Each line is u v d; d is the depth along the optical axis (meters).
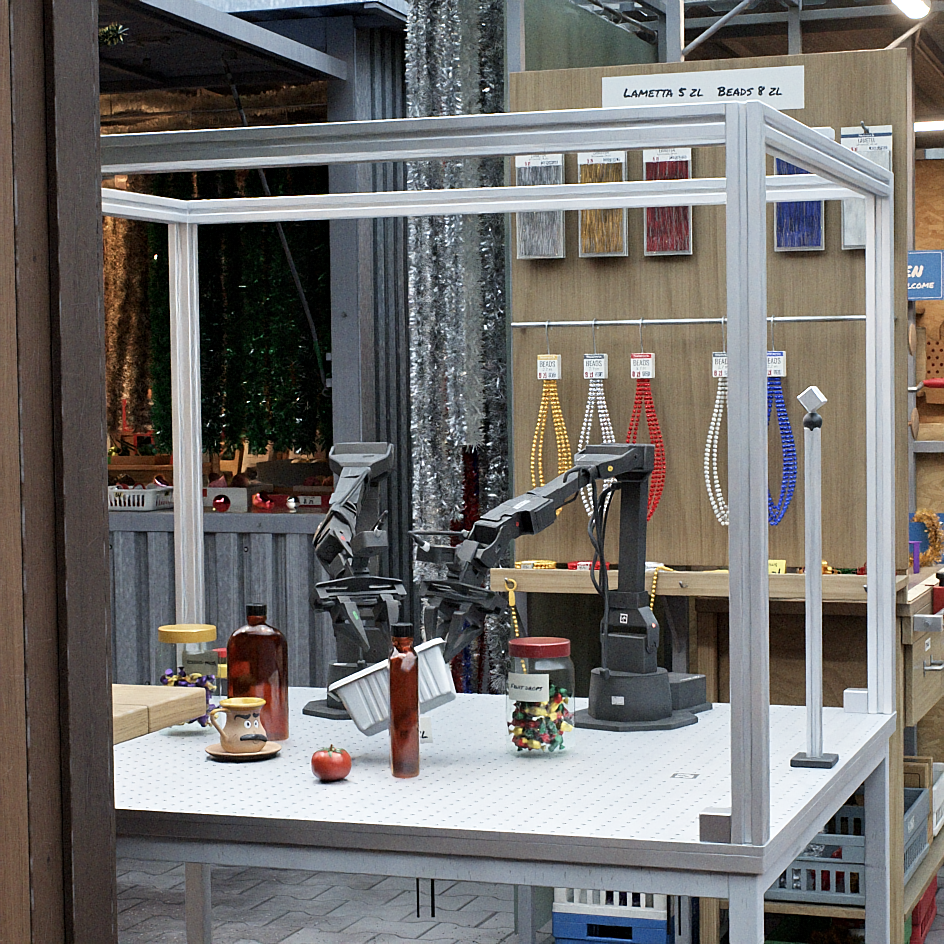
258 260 6.026
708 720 3.539
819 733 3.122
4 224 2.185
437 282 4.760
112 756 2.367
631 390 4.531
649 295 4.508
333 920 5.354
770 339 4.427
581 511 4.581
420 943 5.128
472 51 4.757
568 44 5.053
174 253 3.957
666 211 4.459
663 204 3.656
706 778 3.040
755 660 2.597
